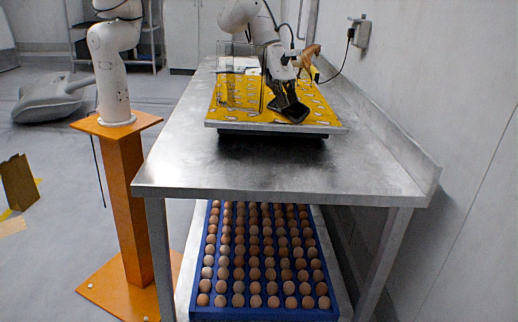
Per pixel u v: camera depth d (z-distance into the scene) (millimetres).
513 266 575
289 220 1464
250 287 1136
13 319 1234
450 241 767
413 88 978
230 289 1144
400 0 1060
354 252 1398
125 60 4403
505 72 610
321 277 1189
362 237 1319
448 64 798
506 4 623
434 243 836
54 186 2058
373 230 1231
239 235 1349
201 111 1140
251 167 813
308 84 1254
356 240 1382
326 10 2075
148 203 763
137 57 4600
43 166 2262
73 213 1839
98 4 866
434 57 863
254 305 1078
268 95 1092
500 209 611
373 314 1183
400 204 754
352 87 1288
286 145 939
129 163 1126
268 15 892
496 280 610
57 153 2440
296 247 1307
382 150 948
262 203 1558
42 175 2160
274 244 1356
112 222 1798
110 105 1013
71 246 1612
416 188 773
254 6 807
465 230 714
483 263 647
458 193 748
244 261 1242
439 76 840
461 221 731
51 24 4677
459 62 753
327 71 1679
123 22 977
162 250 838
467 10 722
